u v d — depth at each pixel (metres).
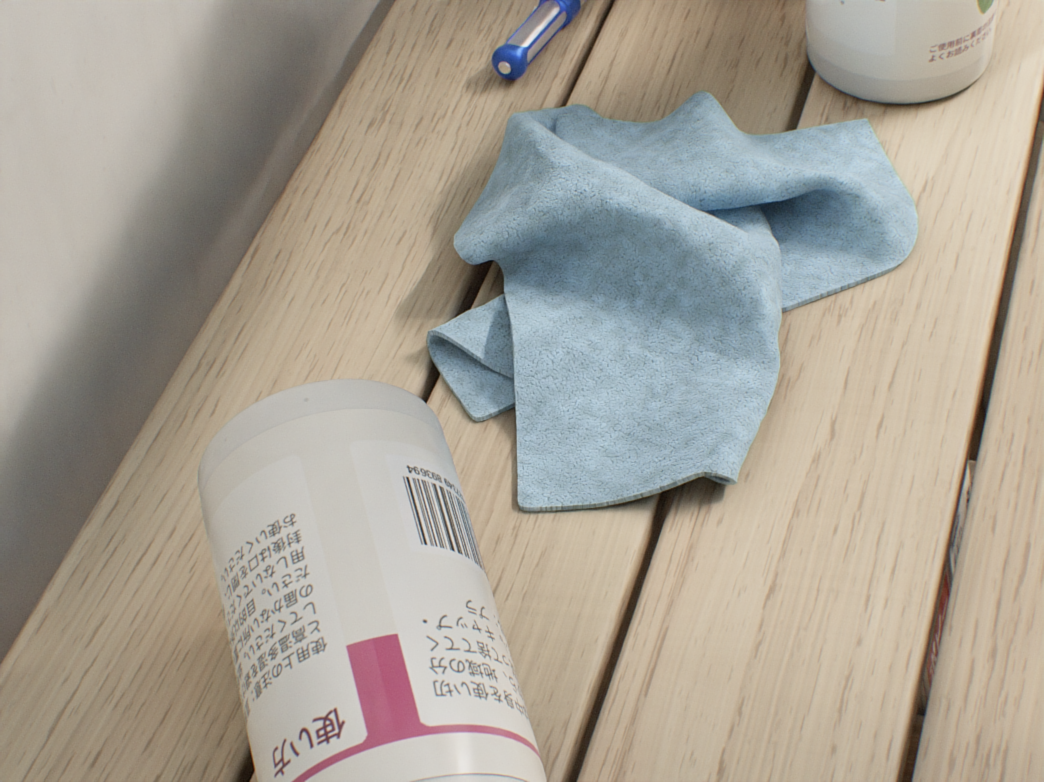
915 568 0.684
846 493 0.710
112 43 0.746
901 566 0.685
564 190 0.768
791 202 0.817
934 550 0.689
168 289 0.818
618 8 0.927
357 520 0.594
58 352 0.740
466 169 0.852
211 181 0.842
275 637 0.583
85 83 0.731
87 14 0.726
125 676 0.674
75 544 0.718
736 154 0.802
